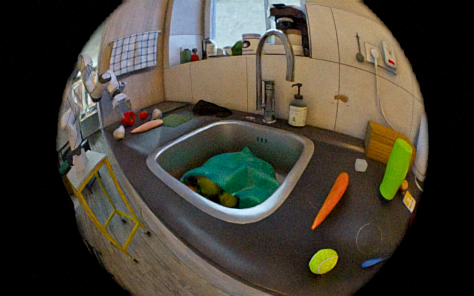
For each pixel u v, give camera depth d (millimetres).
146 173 362
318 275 137
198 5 922
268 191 454
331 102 533
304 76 555
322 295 97
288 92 622
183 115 773
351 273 113
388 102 367
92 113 3004
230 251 197
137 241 947
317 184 318
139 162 407
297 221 240
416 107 241
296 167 376
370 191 266
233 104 807
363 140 494
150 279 626
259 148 633
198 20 1014
